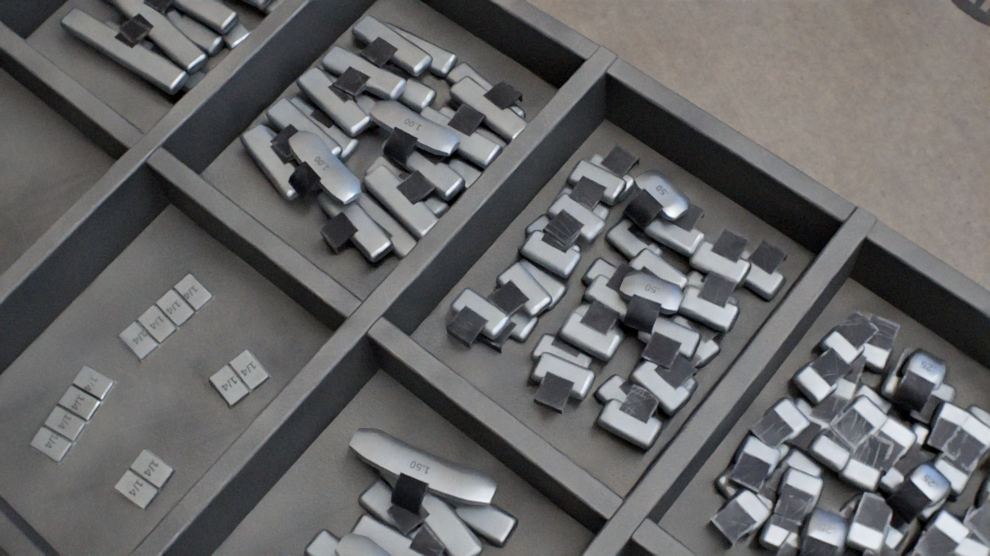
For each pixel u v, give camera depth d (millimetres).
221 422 596
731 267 591
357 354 567
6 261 644
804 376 564
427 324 609
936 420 550
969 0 1688
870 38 1674
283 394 551
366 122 644
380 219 627
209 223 616
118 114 625
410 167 629
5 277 589
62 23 689
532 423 583
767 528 537
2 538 535
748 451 551
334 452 585
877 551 528
